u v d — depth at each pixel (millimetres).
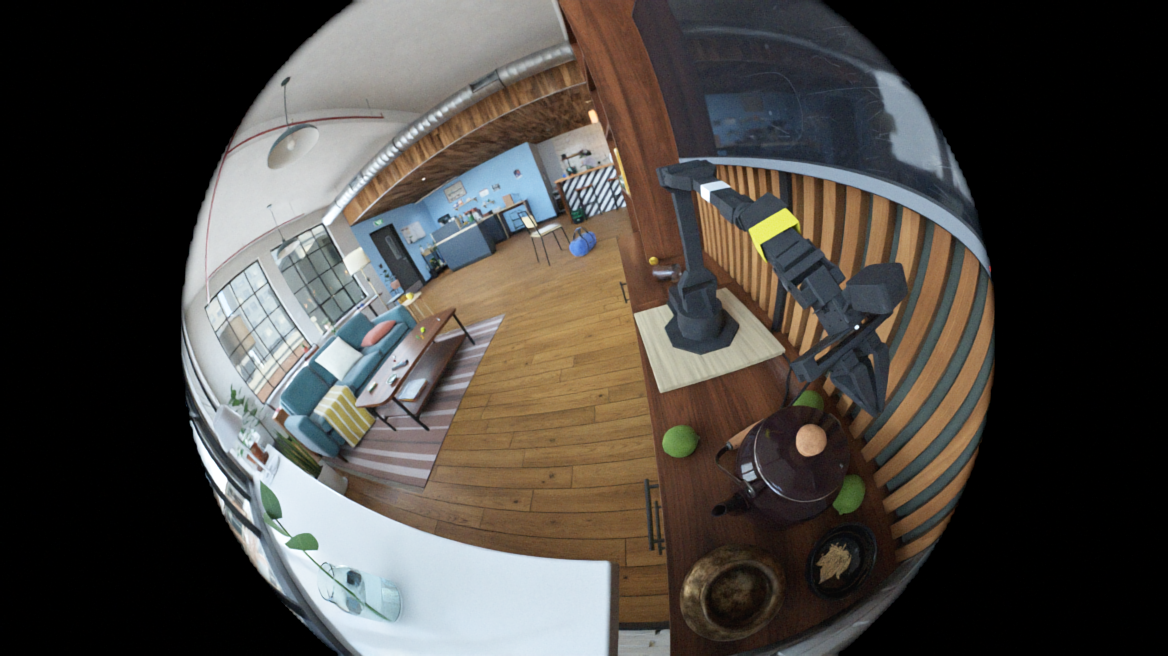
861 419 282
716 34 219
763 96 236
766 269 585
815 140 192
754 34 149
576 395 1415
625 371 1440
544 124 4635
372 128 1887
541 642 111
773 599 133
